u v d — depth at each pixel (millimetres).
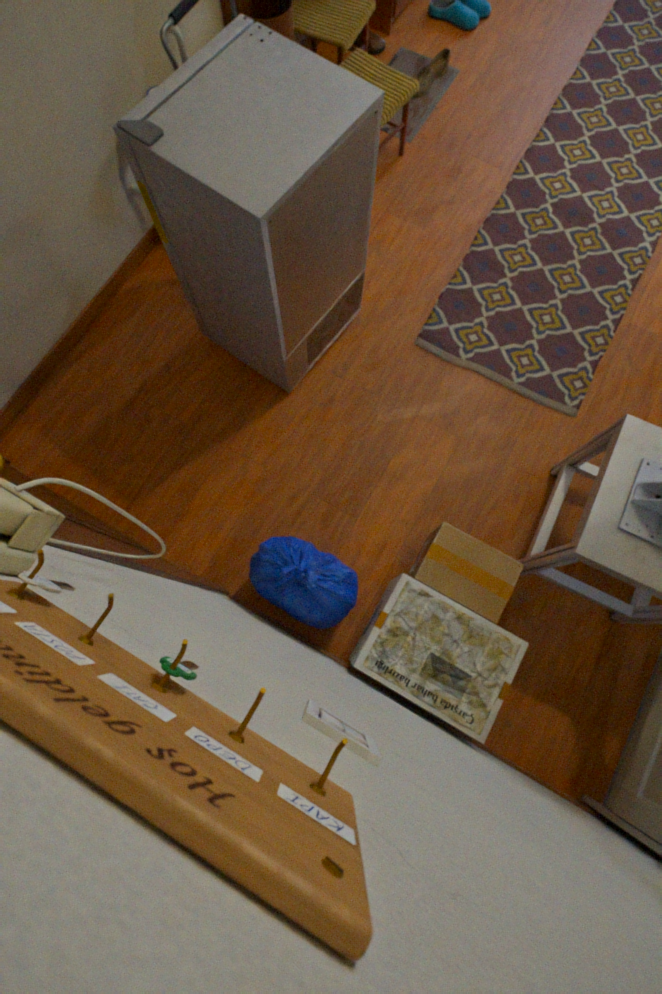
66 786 164
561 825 816
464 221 2109
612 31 2403
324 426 1856
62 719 176
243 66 1183
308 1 2029
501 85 2318
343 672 1321
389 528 1751
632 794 1339
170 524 1755
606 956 309
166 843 165
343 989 146
